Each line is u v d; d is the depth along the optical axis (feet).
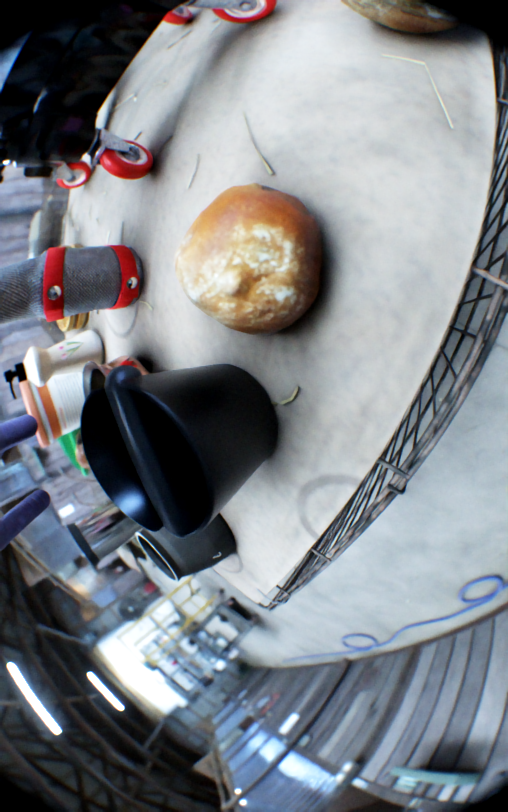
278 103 0.293
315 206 0.404
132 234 0.760
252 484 0.848
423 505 3.004
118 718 9.037
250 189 0.345
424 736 1.133
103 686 11.911
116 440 0.664
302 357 0.570
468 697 1.288
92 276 0.647
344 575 4.471
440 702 1.664
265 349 0.621
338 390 0.547
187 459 0.799
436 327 0.375
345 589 4.621
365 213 0.358
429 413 2.608
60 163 0.457
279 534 0.870
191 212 0.577
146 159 0.525
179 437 0.813
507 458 2.085
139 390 0.437
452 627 3.139
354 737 2.239
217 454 0.468
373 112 0.219
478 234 0.253
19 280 0.467
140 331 0.930
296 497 0.747
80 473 11.583
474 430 2.300
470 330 1.996
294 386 0.612
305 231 0.360
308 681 6.599
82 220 0.979
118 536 1.133
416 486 2.996
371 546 3.806
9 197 3.374
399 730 1.671
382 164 0.285
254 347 0.638
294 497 0.752
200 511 0.630
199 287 0.421
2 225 3.752
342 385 0.537
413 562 3.372
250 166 0.426
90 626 17.009
